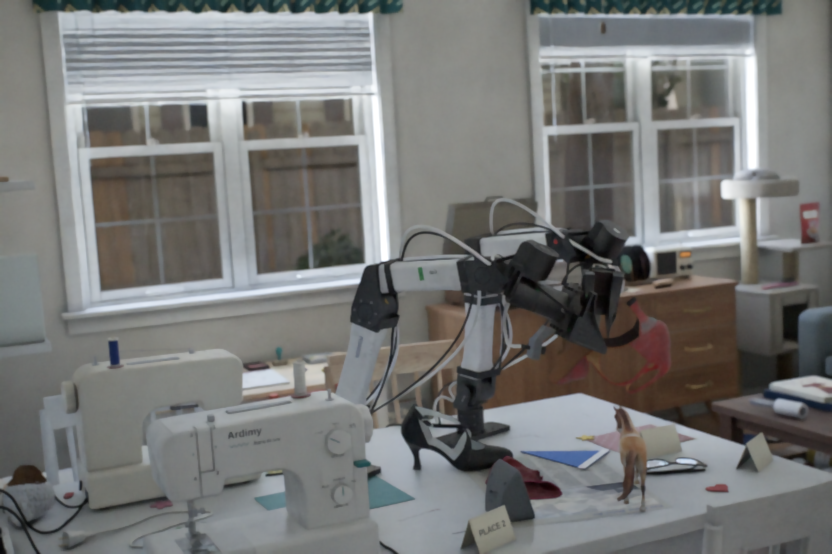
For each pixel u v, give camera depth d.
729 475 2.070
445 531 1.852
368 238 4.631
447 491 2.070
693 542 1.918
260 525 1.708
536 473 2.089
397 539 1.827
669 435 2.246
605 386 4.576
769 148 5.465
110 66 4.038
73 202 4.008
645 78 5.175
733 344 4.864
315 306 4.471
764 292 4.961
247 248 4.402
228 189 4.335
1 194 3.906
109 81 4.049
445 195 4.689
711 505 1.509
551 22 4.853
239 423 1.612
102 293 4.166
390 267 2.023
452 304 4.599
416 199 4.630
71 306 4.030
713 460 2.171
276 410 1.662
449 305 4.574
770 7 5.289
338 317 4.520
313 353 4.485
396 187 4.566
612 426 2.475
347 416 1.686
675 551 1.902
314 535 1.655
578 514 1.898
